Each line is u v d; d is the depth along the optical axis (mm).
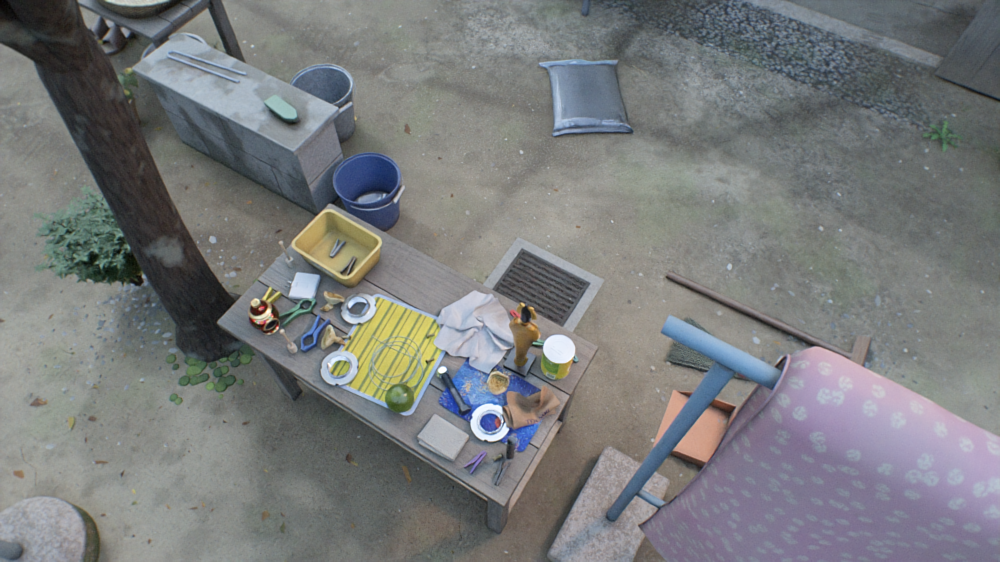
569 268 2461
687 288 2420
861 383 866
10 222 2561
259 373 2228
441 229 2555
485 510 1995
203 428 2124
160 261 1874
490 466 1517
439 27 3205
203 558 1914
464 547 1938
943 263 2488
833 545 1055
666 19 3252
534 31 3194
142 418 2140
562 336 1584
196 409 2158
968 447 821
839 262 2486
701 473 1173
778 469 979
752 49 3139
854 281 2442
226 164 2697
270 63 3060
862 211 2618
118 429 2119
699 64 3077
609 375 2234
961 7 3343
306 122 2277
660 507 1590
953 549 890
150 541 1934
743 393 2202
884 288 2425
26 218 2572
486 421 1570
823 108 2929
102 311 2351
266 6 3288
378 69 3040
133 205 1698
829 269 2469
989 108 2944
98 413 2147
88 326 2318
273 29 3192
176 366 2237
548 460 2078
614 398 2190
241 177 2689
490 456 1530
